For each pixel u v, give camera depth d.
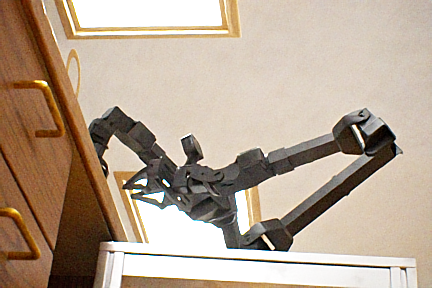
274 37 3.673
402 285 1.349
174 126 4.233
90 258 1.555
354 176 1.639
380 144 1.637
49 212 1.160
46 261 1.147
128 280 1.376
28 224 1.077
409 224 4.813
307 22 3.585
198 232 5.042
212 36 3.675
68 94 1.193
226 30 3.640
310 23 3.589
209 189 1.773
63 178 1.222
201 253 1.378
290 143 4.278
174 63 3.855
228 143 4.315
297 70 3.834
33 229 1.096
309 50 3.723
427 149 4.236
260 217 4.840
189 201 1.861
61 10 3.608
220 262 1.371
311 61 3.779
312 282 1.349
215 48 3.756
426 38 3.608
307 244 5.072
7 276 1.005
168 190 1.784
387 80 3.843
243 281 1.353
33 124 1.094
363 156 1.643
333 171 4.447
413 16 3.510
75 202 1.402
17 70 1.036
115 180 4.645
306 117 4.101
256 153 1.717
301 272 1.359
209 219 2.074
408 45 3.651
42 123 1.129
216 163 4.464
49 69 1.132
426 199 4.597
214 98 4.035
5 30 0.995
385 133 1.642
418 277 5.308
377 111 4.026
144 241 5.152
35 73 1.100
